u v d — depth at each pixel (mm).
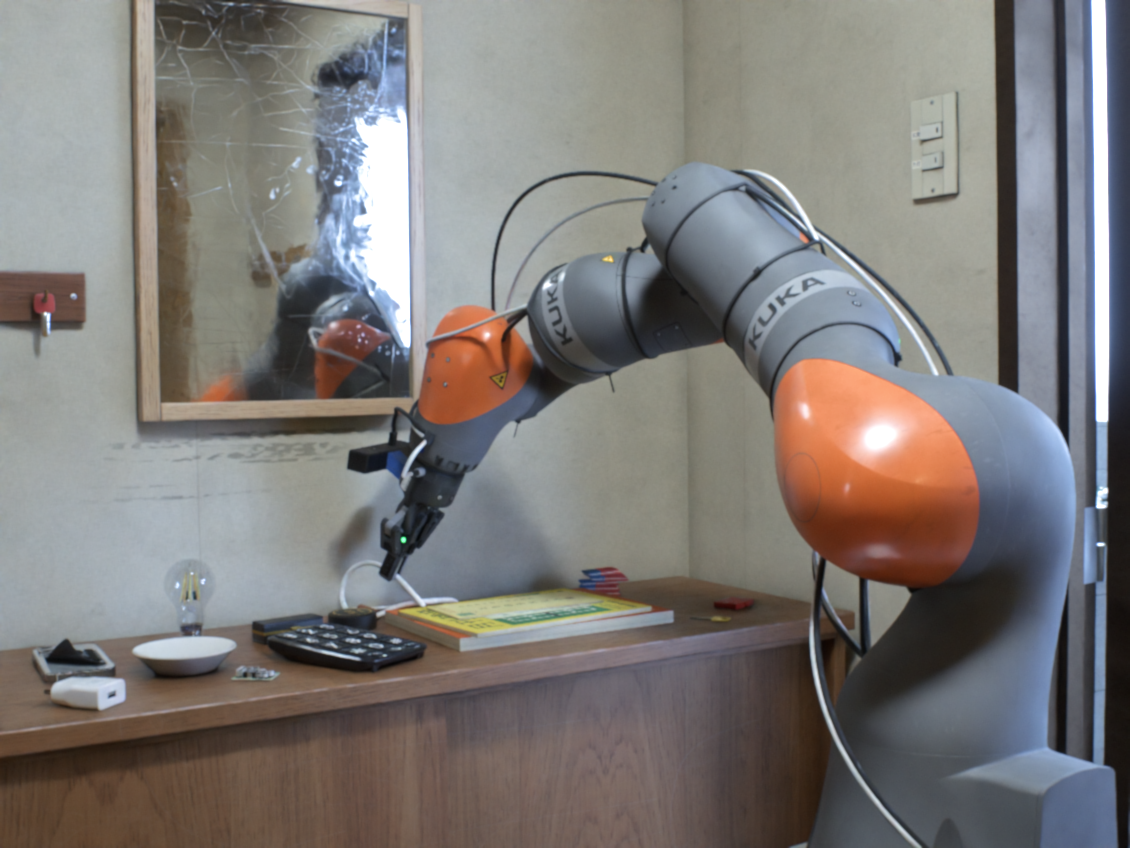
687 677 1610
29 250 1531
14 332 1525
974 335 1550
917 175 1610
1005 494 964
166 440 1623
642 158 1993
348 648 1420
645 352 1437
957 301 1570
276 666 1422
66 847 1204
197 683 1343
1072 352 1514
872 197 1688
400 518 1624
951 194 1573
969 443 962
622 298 1413
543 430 1912
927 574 983
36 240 1535
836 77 1737
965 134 1550
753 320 1195
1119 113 1531
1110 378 1554
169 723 1236
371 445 1674
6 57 1511
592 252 1949
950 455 955
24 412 1533
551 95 1905
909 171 1630
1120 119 1530
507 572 1885
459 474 1644
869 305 1150
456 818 1446
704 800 1630
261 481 1689
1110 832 963
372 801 1368
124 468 1596
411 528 1651
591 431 1956
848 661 1752
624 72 1972
